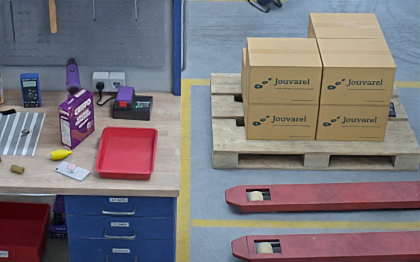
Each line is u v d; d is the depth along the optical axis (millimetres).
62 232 3724
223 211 4210
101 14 3438
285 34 5823
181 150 4664
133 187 3099
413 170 4461
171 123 3458
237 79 5057
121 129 3356
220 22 5990
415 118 4904
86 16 3446
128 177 3131
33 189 3114
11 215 3836
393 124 4657
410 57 5527
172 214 3201
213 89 4962
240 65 5463
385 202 4138
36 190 3116
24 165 3221
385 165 4484
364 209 4205
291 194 4196
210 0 6302
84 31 3487
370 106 4359
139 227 3246
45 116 3514
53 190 3113
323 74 4262
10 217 3843
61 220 3719
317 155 4431
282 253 3829
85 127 3330
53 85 3672
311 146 4455
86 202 3186
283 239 3910
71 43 3522
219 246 3989
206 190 4357
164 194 3099
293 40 4475
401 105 4786
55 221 3714
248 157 4566
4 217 3847
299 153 4426
